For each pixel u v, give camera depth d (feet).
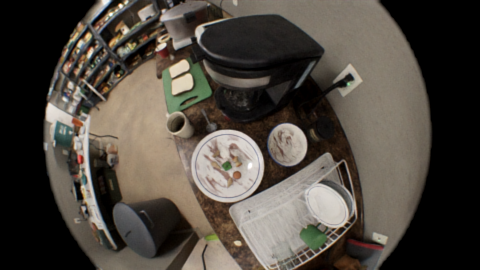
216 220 1.284
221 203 1.343
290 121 1.578
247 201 1.340
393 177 0.443
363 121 0.848
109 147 4.043
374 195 0.727
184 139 1.539
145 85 5.403
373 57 0.415
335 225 0.759
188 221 3.810
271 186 1.385
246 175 1.408
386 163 0.571
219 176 1.409
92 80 3.727
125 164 4.335
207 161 1.454
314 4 0.581
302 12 0.810
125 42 4.153
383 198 0.550
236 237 1.218
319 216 0.962
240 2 1.613
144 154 4.467
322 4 0.502
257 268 1.043
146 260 1.354
